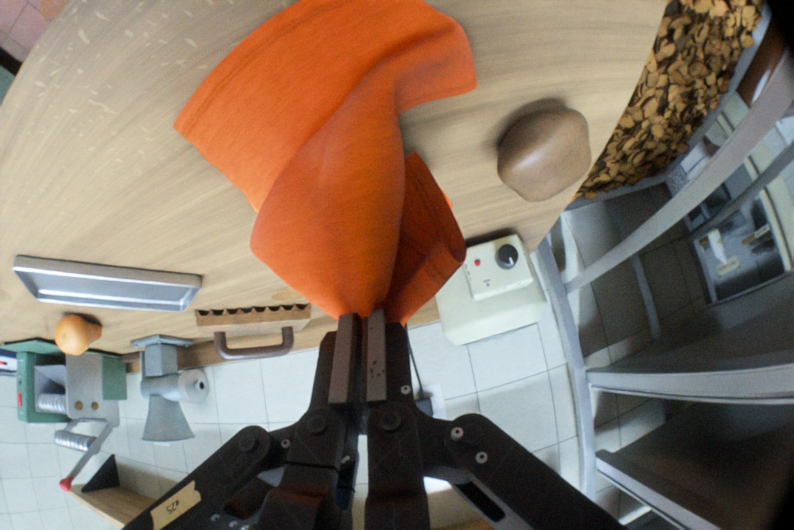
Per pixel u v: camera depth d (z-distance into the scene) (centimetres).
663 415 26.9
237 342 68.1
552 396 41.9
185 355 73.2
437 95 13.3
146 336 58.0
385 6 8.7
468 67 10.7
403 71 8.9
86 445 53.4
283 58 10.9
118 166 14.5
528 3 7.7
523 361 46.3
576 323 43.6
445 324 37.9
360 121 8.9
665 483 12.7
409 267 11.4
